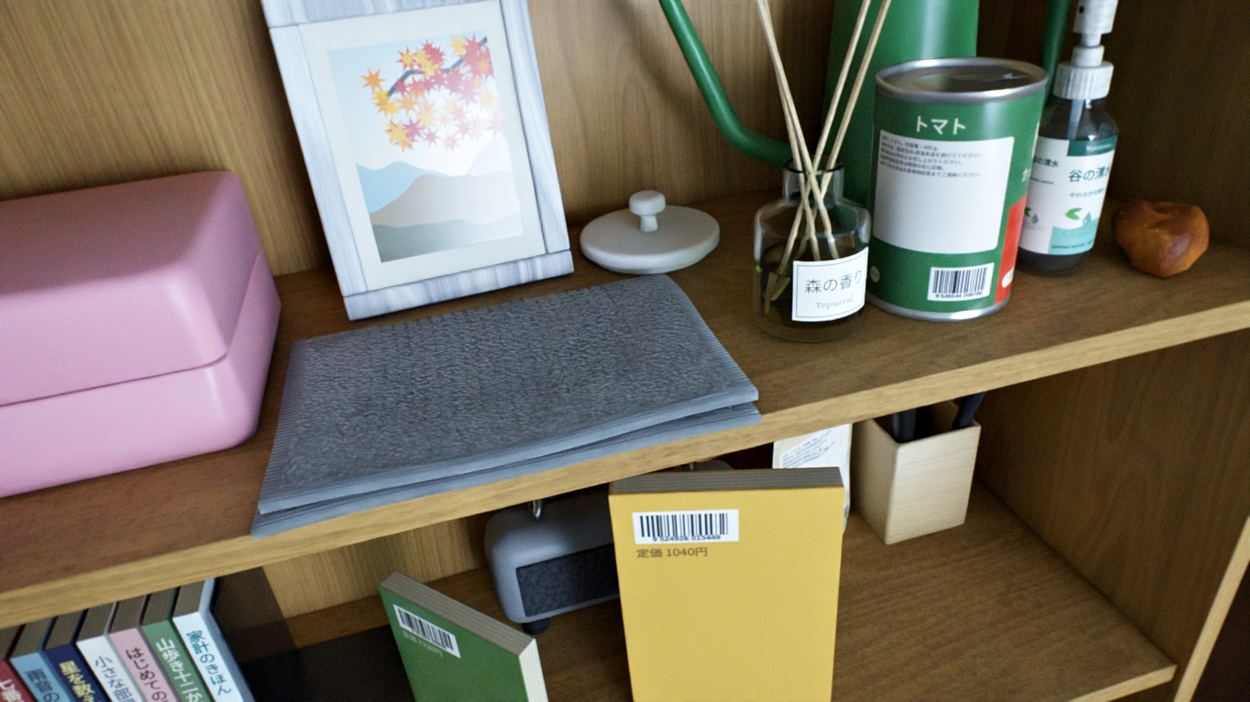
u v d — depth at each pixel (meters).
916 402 0.369
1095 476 0.593
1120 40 0.496
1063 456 0.621
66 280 0.311
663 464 0.345
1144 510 0.555
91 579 0.297
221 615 0.479
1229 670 0.766
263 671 0.533
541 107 0.451
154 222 0.363
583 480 0.338
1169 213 0.425
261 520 0.305
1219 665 0.776
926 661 0.572
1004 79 0.377
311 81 0.413
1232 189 0.447
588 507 0.595
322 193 0.428
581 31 0.504
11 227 0.373
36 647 0.449
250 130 0.479
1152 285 0.419
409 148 0.439
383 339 0.413
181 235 0.345
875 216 0.404
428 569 0.672
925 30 0.456
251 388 0.364
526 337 0.404
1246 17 0.420
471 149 0.449
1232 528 0.491
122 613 0.466
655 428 0.336
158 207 0.381
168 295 0.315
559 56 0.507
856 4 0.467
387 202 0.443
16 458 0.329
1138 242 0.428
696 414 0.343
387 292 0.452
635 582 0.488
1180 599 0.541
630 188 0.561
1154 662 0.557
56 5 0.426
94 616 0.466
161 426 0.339
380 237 0.447
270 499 0.306
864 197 0.506
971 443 0.639
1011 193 0.374
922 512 0.662
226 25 0.451
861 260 0.379
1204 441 0.498
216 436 0.348
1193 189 0.469
